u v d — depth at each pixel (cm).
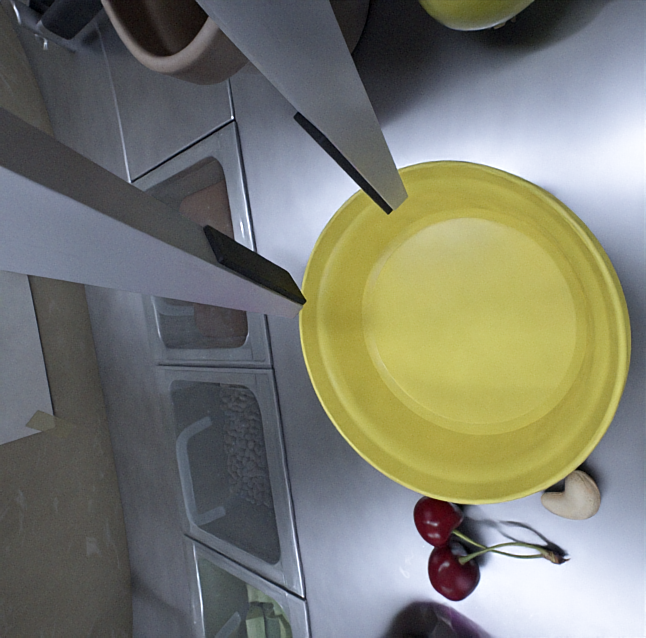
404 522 24.6
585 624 19.2
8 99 48.6
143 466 47.6
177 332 41.4
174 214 9.9
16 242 7.0
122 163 41.0
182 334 41.6
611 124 15.9
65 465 49.5
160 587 48.8
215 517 41.7
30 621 48.2
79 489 50.5
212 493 43.4
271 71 7.1
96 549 51.8
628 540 17.5
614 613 18.4
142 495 49.0
